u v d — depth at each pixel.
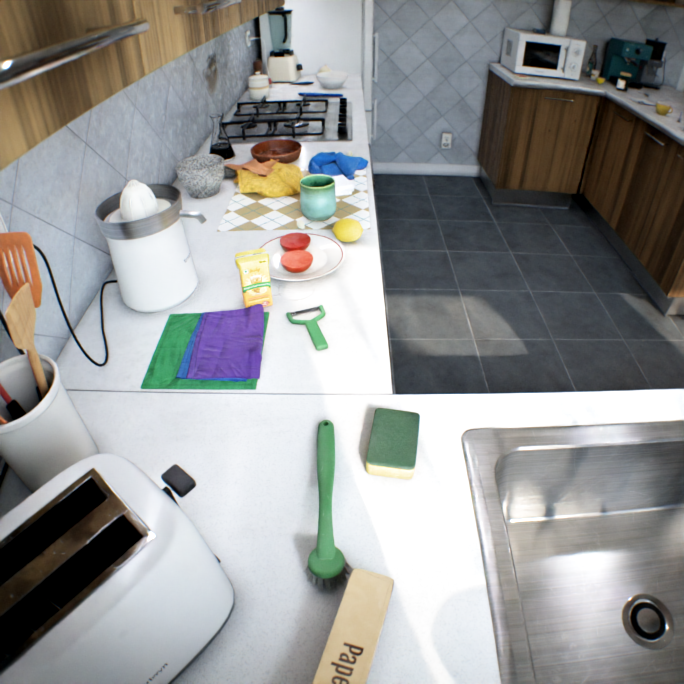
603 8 2.779
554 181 3.121
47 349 0.773
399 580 0.525
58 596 0.348
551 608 0.660
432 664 0.452
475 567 0.534
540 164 3.043
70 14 0.277
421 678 0.441
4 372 0.557
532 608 0.662
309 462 0.650
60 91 0.280
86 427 0.624
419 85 3.234
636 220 2.512
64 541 0.355
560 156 2.996
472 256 2.781
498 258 2.770
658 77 3.062
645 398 0.729
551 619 0.647
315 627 0.484
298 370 0.783
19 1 0.227
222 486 0.619
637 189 2.474
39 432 0.514
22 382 0.581
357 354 0.811
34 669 0.278
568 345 2.197
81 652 0.300
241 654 0.459
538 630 0.636
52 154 0.752
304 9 2.350
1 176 0.621
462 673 0.443
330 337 0.843
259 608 0.499
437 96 3.285
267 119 1.791
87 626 0.306
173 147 1.365
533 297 2.483
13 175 0.649
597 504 0.762
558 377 2.040
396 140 3.522
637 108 2.339
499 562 0.535
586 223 3.161
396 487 0.620
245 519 0.584
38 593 0.328
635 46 2.628
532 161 3.031
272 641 0.471
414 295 2.486
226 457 0.655
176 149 1.392
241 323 0.858
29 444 0.511
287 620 0.489
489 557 0.539
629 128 2.486
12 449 0.505
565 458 0.678
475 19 2.899
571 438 0.671
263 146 1.538
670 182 2.158
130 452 0.656
